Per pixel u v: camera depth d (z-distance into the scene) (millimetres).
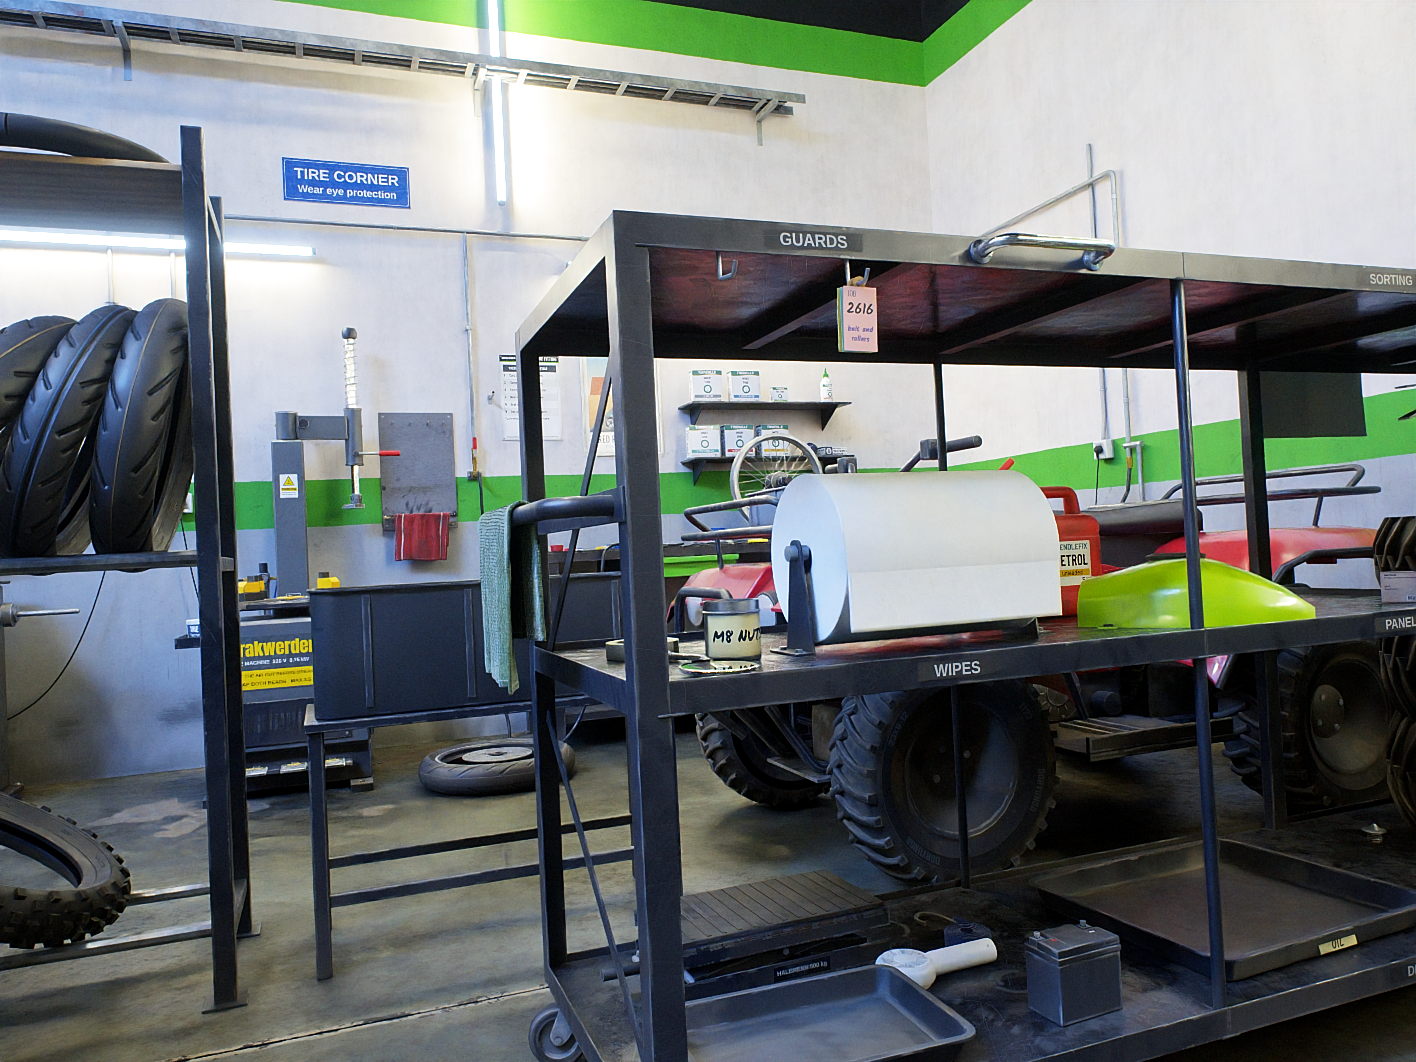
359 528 4675
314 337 4637
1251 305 1783
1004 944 1695
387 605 2140
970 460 5584
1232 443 3976
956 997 1508
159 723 4359
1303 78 3632
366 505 4689
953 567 1447
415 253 4810
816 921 1606
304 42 4479
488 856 2864
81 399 1861
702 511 2880
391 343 4756
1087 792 3237
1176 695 3231
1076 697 2475
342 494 4654
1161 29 4224
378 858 2384
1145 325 1924
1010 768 2421
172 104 4467
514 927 2300
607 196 5155
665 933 1125
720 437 5323
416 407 4785
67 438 1849
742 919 1609
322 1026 1850
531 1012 1865
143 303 4397
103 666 4293
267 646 3731
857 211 5664
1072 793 3234
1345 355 2377
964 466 5638
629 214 1141
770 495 2644
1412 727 2191
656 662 1133
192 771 4327
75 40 4344
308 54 4597
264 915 2465
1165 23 4203
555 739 1611
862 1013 1466
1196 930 1706
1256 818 2860
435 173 4856
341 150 4709
